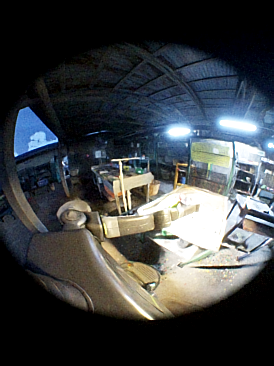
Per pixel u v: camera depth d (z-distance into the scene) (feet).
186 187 3.882
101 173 6.396
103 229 0.629
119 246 3.022
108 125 14.077
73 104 2.643
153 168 14.646
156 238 3.016
